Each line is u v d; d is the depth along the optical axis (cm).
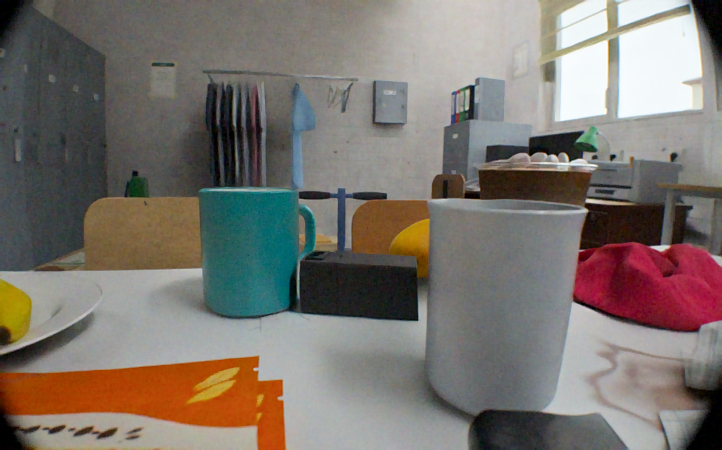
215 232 25.2
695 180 128.4
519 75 314.2
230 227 24.8
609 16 222.8
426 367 17.5
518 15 309.5
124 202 66.8
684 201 175.2
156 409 12.9
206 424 12.0
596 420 11.6
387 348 22.0
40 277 28.1
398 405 16.4
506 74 334.0
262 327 24.7
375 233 68.9
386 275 25.7
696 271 30.3
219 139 233.1
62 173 202.6
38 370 17.1
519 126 292.7
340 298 26.5
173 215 67.8
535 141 260.8
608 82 230.5
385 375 19.0
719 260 43.9
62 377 15.2
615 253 30.3
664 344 21.2
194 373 16.2
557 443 10.6
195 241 68.2
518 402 14.2
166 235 67.6
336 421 15.2
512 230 13.3
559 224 13.1
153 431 11.4
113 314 25.7
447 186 224.7
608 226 155.2
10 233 144.3
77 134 219.4
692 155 169.0
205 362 17.5
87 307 22.4
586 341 22.4
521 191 25.0
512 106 327.8
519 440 10.9
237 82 241.5
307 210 33.2
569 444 10.5
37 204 177.0
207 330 23.9
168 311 26.9
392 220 69.6
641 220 159.9
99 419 11.9
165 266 67.6
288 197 26.7
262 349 21.6
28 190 168.6
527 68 302.1
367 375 19.0
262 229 25.3
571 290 14.4
